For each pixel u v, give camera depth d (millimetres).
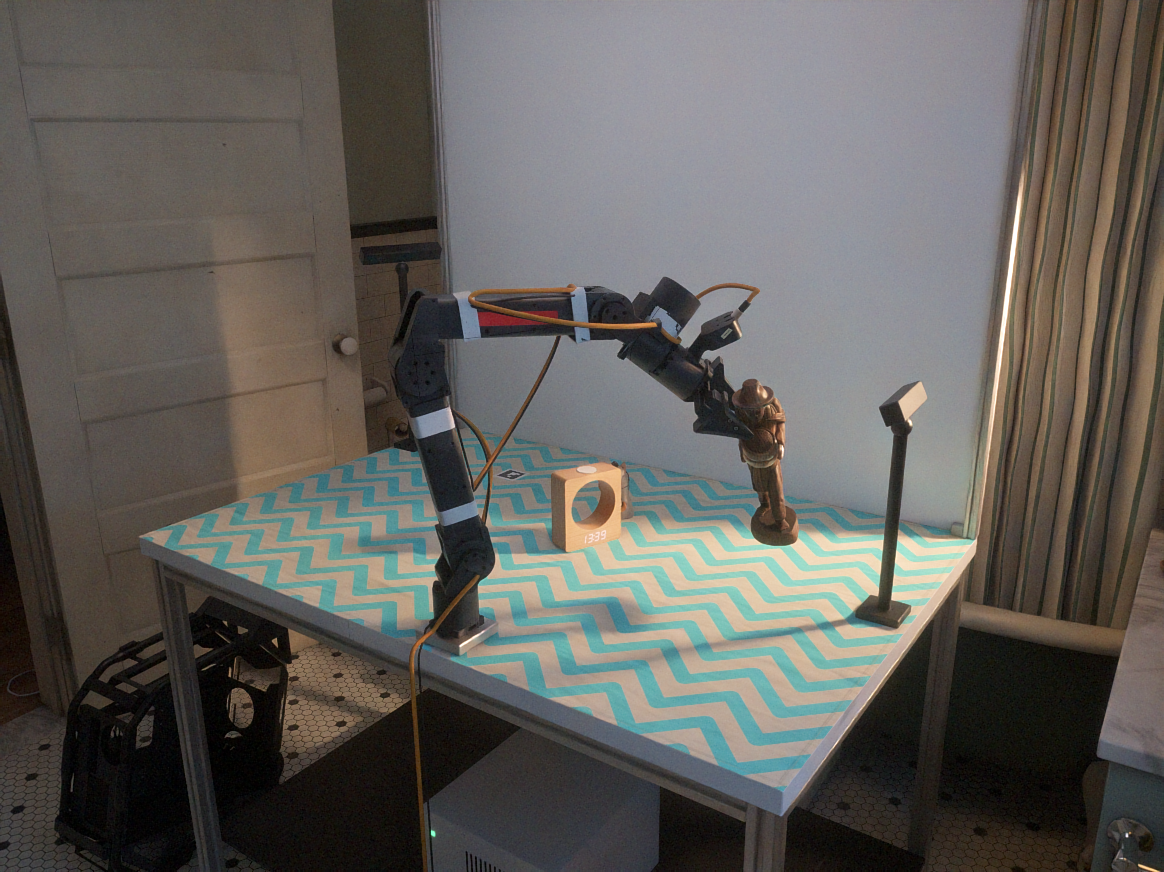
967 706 2024
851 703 1141
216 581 1526
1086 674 1886
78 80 2193
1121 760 1055
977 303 1510
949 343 1550
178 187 2402
